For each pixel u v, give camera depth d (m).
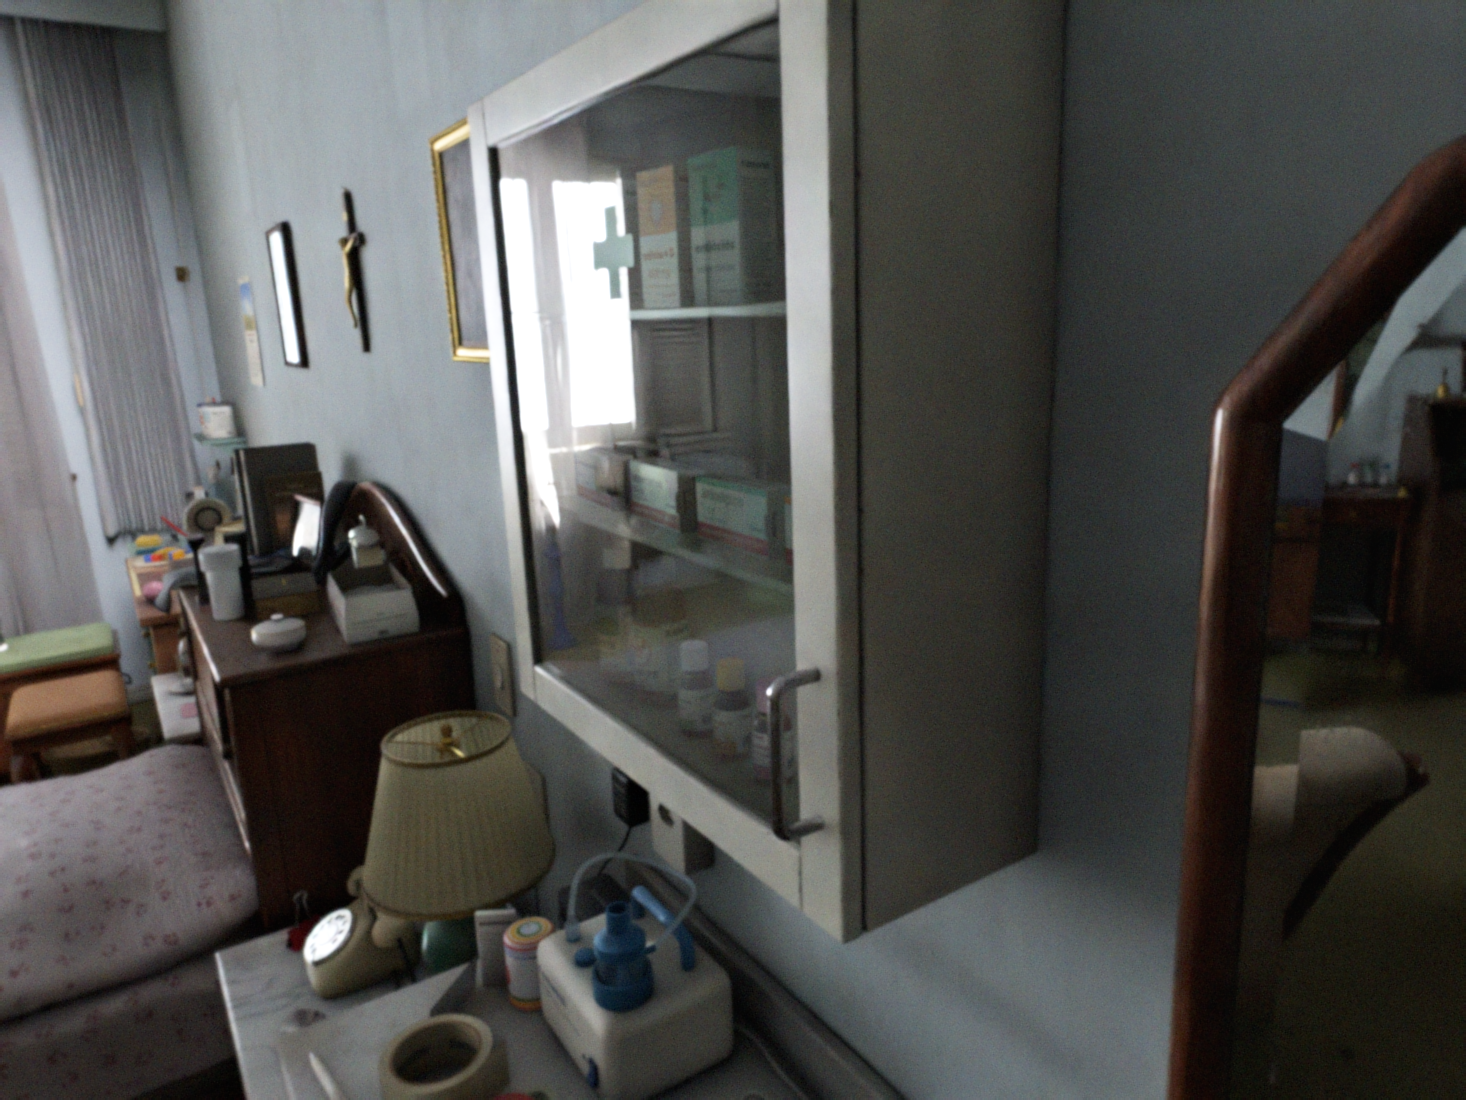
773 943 0.968
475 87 1.274
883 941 0.815
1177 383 0.521
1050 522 0.604
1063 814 0.632
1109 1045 0.630
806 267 0.498
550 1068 0.944
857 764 0.547
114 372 3.936
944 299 0.525
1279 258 0.468
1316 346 0.319
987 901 0.703
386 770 1.203
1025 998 0.686
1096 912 0.622
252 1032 1.328
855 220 0.489
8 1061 1.415
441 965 1.258
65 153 3.664
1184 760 0.552
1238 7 0.466
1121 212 0.533
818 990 0.912
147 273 3.880
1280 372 0.325
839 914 0.562
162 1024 1.521
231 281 3.388
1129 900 0.599
